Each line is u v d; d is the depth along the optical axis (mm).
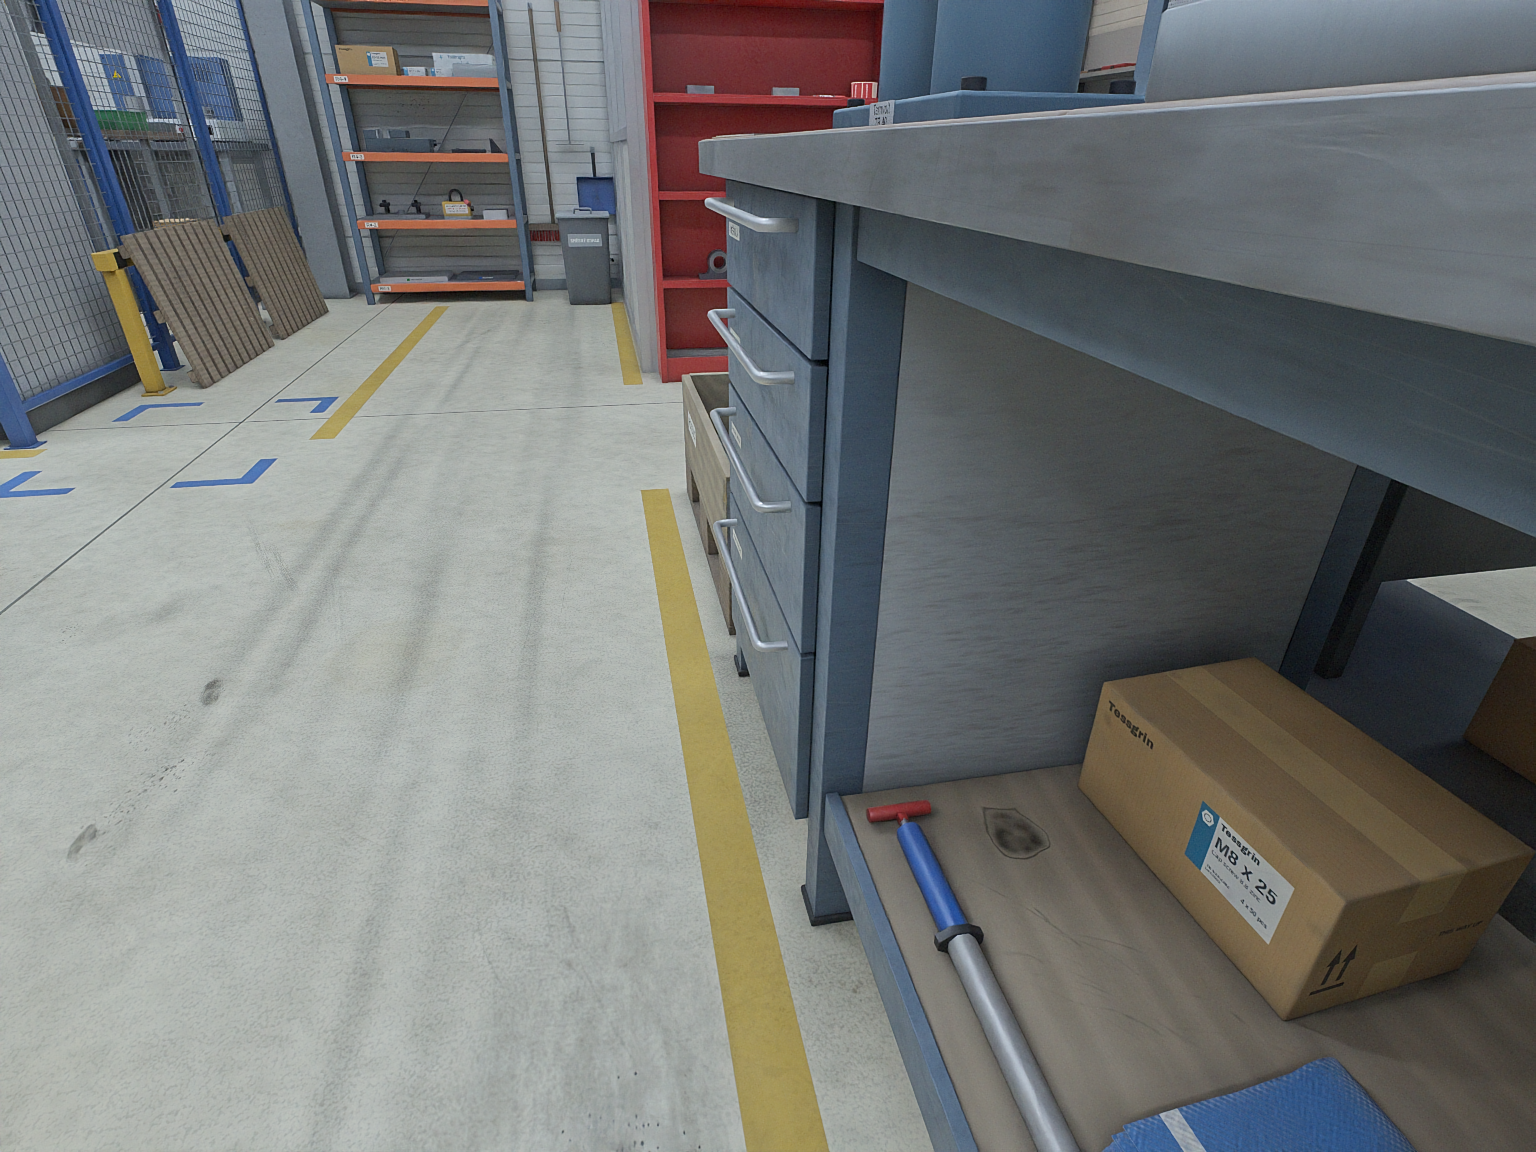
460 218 4973
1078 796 921
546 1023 900
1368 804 704
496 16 4428
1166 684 860
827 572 797
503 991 933
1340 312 226
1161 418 768
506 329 4349
